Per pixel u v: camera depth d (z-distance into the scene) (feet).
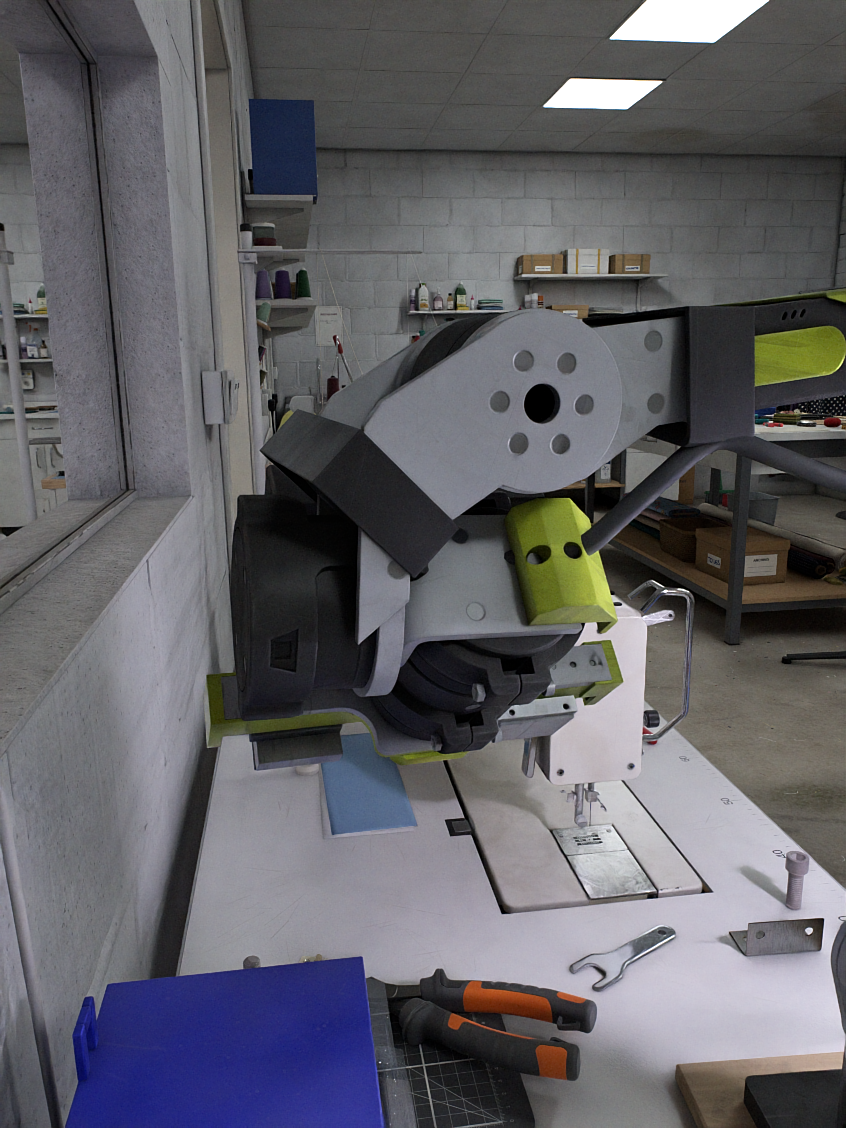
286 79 16.310
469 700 1.038
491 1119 1.708
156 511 3.380
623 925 2.301
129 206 3.500
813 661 11.439
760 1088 1.671
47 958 1.474
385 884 2.501
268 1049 1.172
